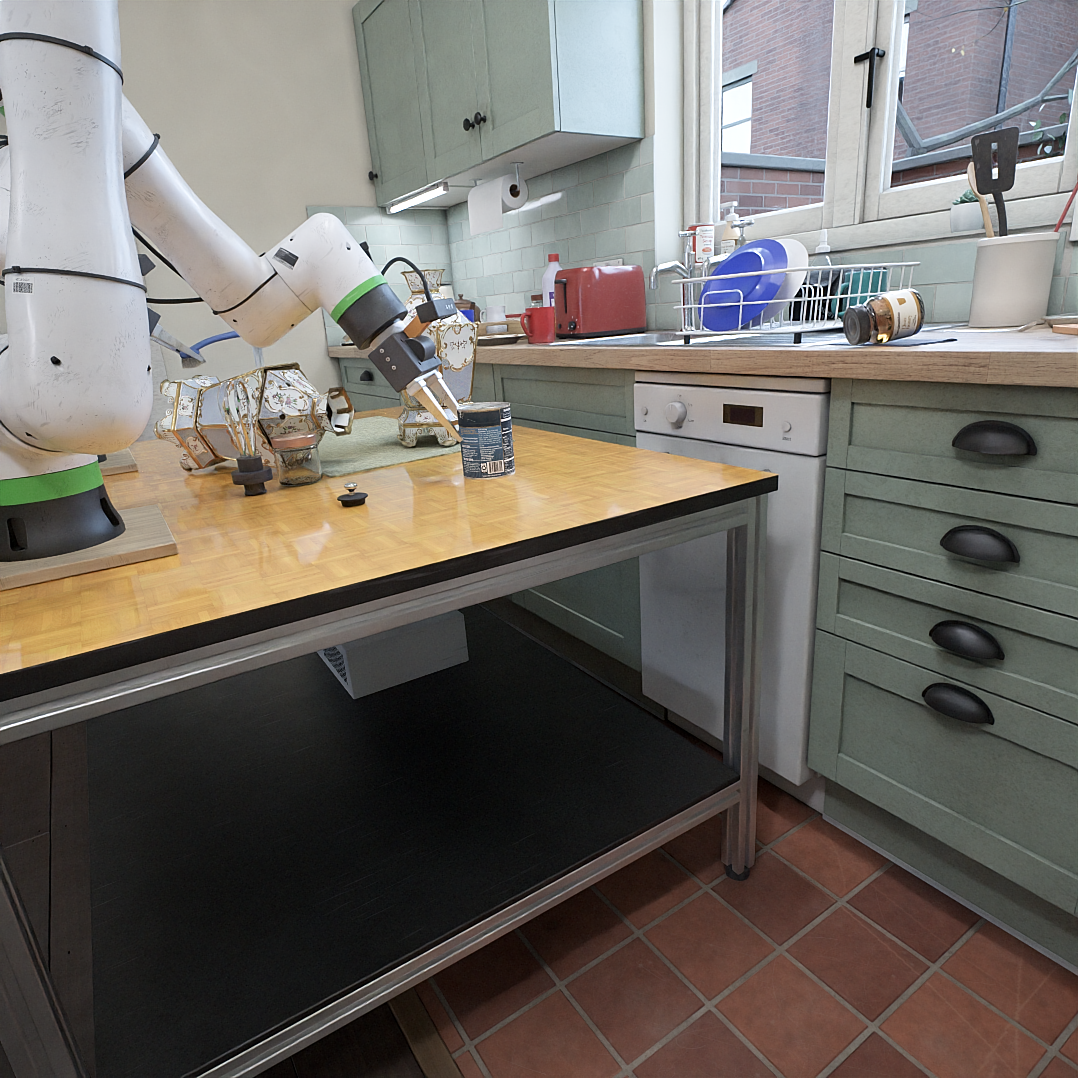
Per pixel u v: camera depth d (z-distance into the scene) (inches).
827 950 44.21
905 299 39.86
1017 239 47.66
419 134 98.88
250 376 49.46
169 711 59.69
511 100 80.27
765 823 55.18
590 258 93.50
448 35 87.82
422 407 56.40
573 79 74.51
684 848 53.26
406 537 34.16
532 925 47.54
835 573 46.15
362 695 59.76
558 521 34.98
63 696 24.32
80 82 26.01
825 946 44.49
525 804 45.33
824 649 48.30
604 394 62.29
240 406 44.97
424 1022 41.40
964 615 39.98
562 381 66.59
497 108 82.83
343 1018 33.97
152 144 35.01
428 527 35.53
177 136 99.06
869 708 46.73
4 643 25.19
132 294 28.20
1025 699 37.95
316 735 54.64
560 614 76.78
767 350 44.71
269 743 54.03
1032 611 36.64
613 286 78.46
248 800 47.63
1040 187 55.31
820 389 43.52
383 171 111.71
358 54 108.91
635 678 72.20
